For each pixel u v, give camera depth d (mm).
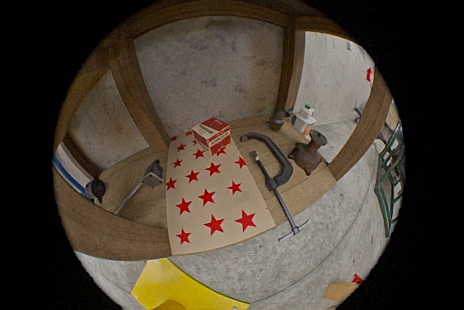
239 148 433
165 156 441
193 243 230
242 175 352
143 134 366
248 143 449
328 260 219
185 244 227
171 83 329
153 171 311
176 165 399
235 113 561
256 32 211
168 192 328
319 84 475
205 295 210
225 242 231
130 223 130
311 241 321
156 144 433
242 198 304
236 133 497
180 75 317
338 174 284
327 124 920
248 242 376
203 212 285
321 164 352
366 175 430
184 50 234
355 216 295
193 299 187
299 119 618
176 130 520
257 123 544
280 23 132
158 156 446
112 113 268
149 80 272
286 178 305
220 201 303
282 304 136
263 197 303
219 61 318
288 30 156
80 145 191
